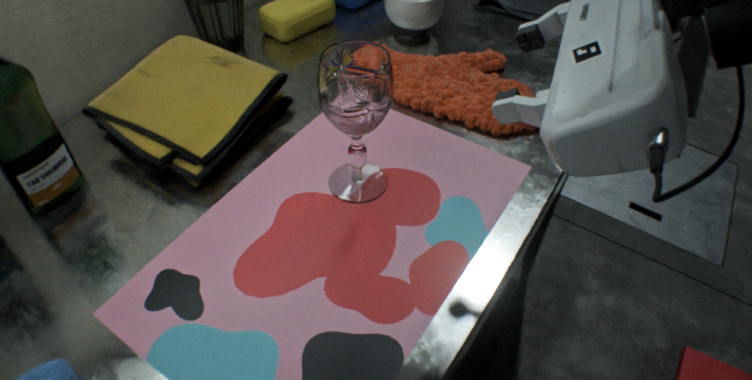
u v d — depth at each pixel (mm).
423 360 409
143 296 446
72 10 566
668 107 247
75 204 523
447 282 460
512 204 526
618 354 1339
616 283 1499
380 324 431
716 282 1494
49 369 362
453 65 662
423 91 630
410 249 486
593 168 282
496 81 643
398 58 672
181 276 462
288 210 518
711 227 1651
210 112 560
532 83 677
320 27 775
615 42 299
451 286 457
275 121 617
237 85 587
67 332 419
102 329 423
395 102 643
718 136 1991
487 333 1172
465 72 653
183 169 522
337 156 573
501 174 555
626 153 267
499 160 570
